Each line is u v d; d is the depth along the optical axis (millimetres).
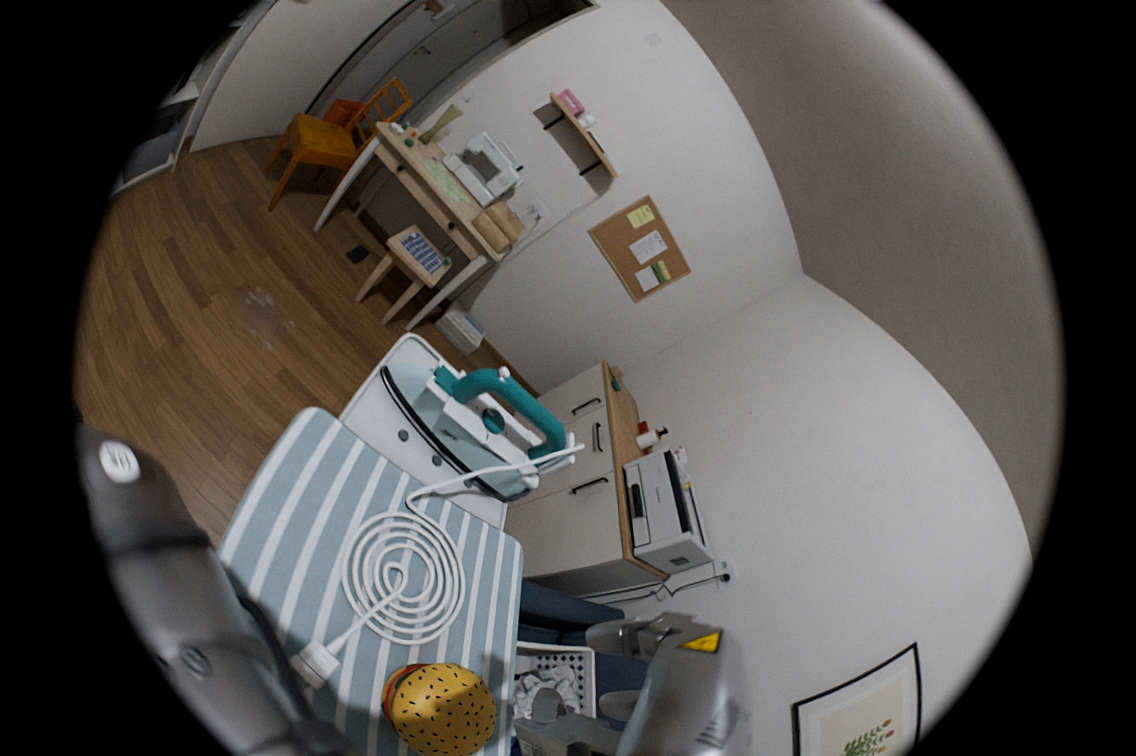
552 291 1995
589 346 2264
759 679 591
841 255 1190
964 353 468
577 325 2155
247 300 754
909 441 730
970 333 404
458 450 398
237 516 133
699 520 1151
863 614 501
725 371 1736
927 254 521
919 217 468
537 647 552
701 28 705
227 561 104
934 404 685
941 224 365
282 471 192
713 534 1153
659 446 1688
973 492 349
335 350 1137
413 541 286
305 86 704
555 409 1824
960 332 467
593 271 1902
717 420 1550
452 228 1243
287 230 1002
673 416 1772
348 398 1117
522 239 1768
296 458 211
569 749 55
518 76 1095
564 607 841
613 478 1212
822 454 1034
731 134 1251
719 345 1912
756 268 1808
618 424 1484
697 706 51
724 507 1207
